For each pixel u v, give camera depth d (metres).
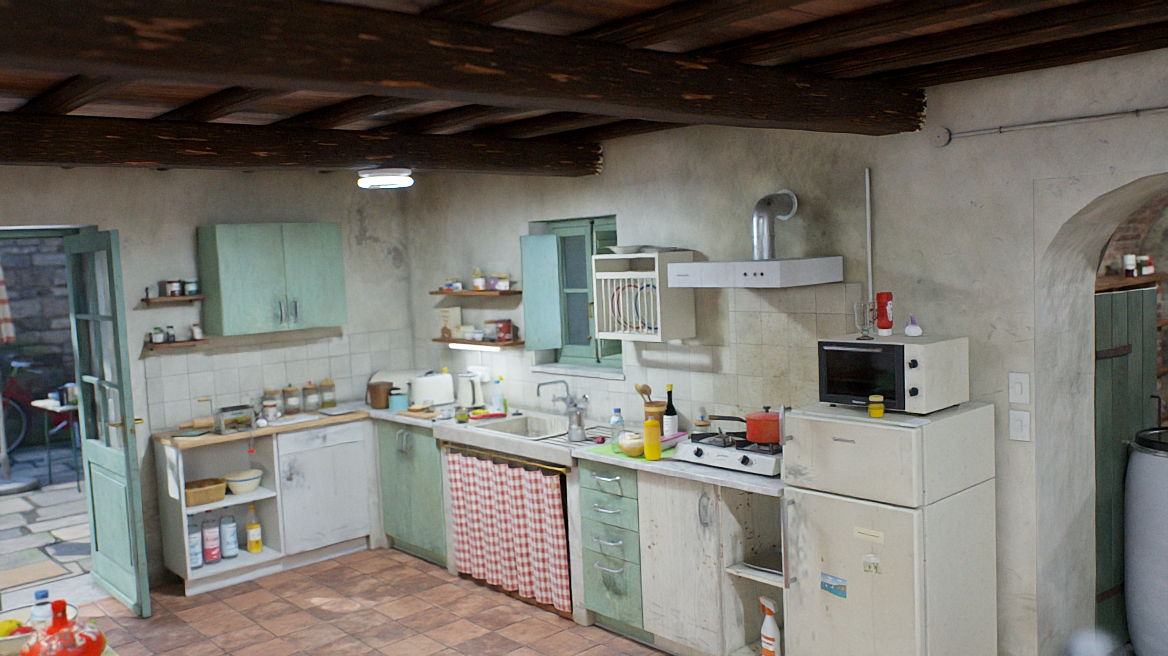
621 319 4.772
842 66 3.262
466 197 6.046
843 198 4.038
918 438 3.228
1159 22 3.002
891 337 3.629
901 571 3.295
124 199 5.393
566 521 5.256
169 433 5.505
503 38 2.352
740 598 4.052
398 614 4.933
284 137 3.912
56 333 10.299
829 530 3.499
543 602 4.857
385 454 5.929
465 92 2.350
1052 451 3.631
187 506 5.373
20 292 10.068
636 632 4.468
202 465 5.700
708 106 2.889
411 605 5.052
